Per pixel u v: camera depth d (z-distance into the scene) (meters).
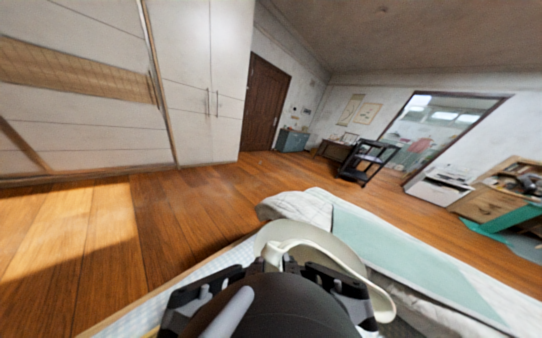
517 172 1.873
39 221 0.782
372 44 1.968
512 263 1.317
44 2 0.668
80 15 0.741
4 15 0.632
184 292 0.079
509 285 1.060
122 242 0.770
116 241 0.769
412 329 0.353
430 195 2.337
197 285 0.087
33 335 0.452
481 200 1.903
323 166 3.143
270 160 2.733
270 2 1.627
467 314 0.311
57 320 0.488
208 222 1.020
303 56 2.442
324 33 1.964
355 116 3.173
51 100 0.837
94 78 0.888
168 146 1.421
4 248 0.641
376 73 2.714
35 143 0.892
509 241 1.697
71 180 1.123
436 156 2.464
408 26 1.540
